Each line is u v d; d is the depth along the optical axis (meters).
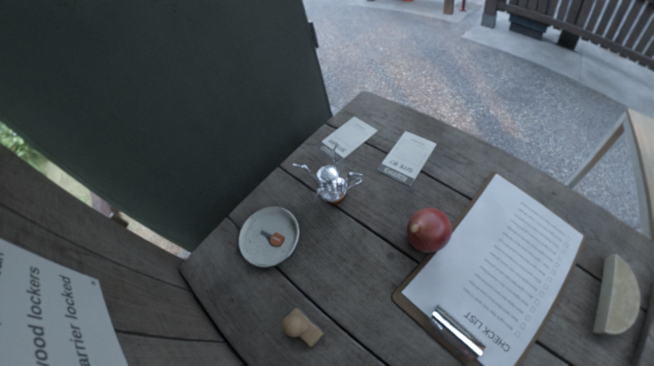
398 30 2.511
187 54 0.405
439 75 1.929
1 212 0.144
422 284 0.360
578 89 1.553
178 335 0.289
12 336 0.089
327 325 0.360
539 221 0.360
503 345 0.278
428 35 2.344
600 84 1.526
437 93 1.810
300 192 0.507
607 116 1.342
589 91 1.516
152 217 0.516
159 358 0.218
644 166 0.401
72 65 0.263
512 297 0.311
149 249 0.439
